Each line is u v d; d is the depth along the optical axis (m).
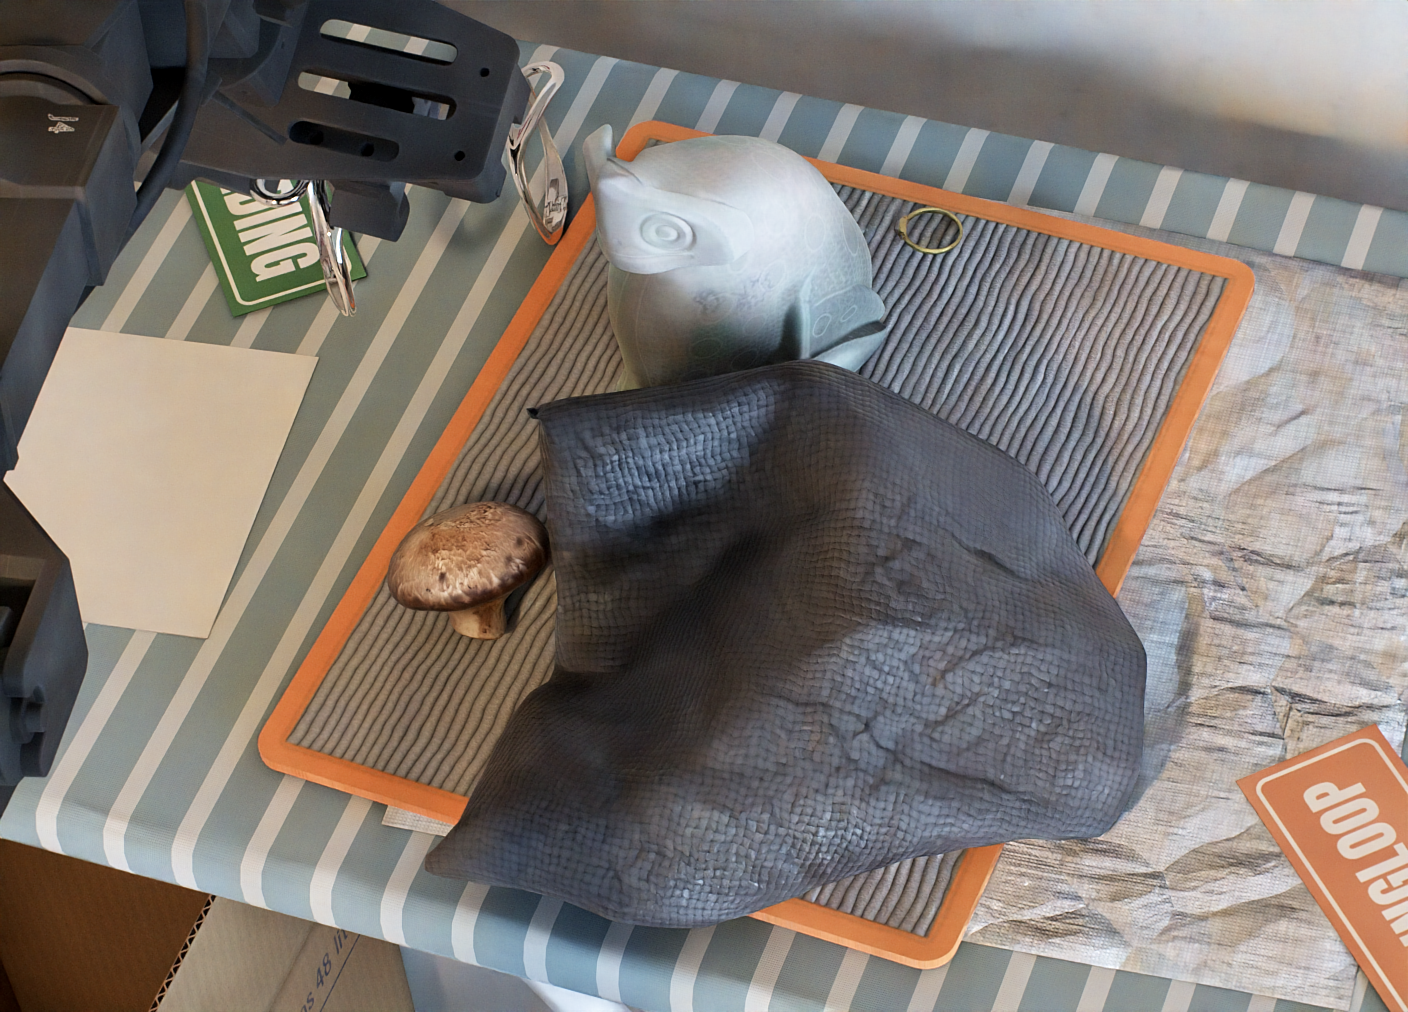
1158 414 1.178
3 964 2.072
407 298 1.242
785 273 1.159
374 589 1.157
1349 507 1.153
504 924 1.081
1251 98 1.329
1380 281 1.212
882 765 1.050
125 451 1.207
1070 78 1.352
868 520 1.072
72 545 1.184
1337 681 1.111
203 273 1.257
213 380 1.224
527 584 1.154
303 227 1.265
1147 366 1.191
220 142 1.053
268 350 1.232
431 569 1.118
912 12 1.355
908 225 1.239
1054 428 1.178
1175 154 1.362
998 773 1.061
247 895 1.109
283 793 1.116
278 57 1.044
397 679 1.134
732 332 1.162
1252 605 1.132
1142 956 1.055
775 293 1.161
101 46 0.882
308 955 1.791
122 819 1.115
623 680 1.108
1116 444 1.171
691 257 1.129
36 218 0.835
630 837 1.047
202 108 1.056
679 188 1.126
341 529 1.180
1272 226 1.233
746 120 1.283
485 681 1.131
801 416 1.095
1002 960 1.059
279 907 1.108
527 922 1.080
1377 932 1.054
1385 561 1.139
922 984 1.056
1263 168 1.352
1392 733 1.098
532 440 1.191
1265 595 1.134
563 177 1.268
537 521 1.133
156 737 1.133
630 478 1.100
